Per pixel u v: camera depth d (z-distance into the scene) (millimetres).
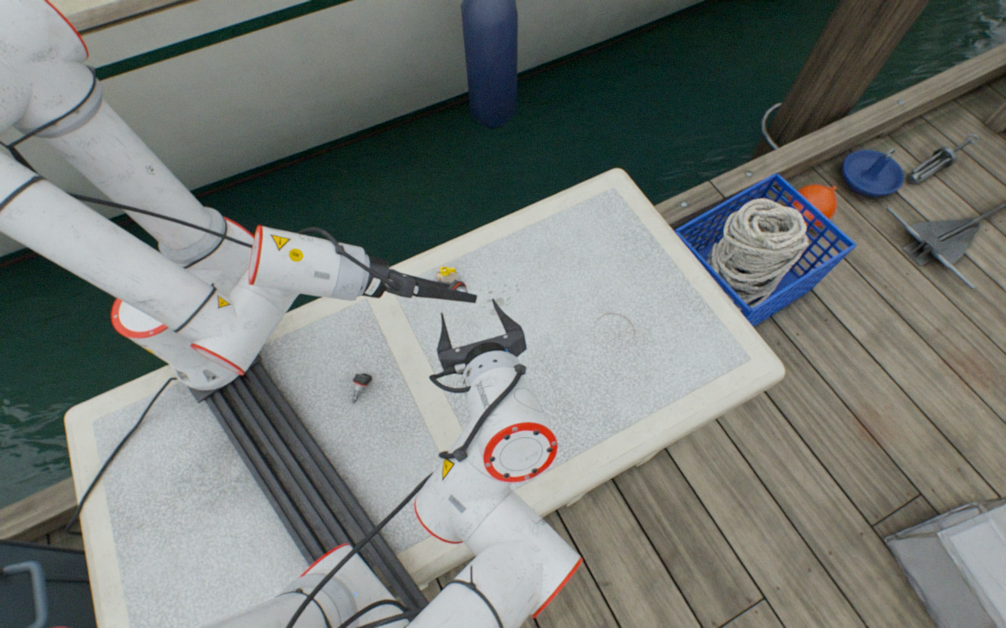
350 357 1096
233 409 1042
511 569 519
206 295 710
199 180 2380
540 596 533
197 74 1726
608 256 1190
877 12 1714
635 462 1038
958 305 1776
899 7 1681
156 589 913
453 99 2715
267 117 2102
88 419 1051
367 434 1024
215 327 713
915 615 1385
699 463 1567
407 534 943
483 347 665
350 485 983
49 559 1063
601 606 1409
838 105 2025
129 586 916
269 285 691
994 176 2015
